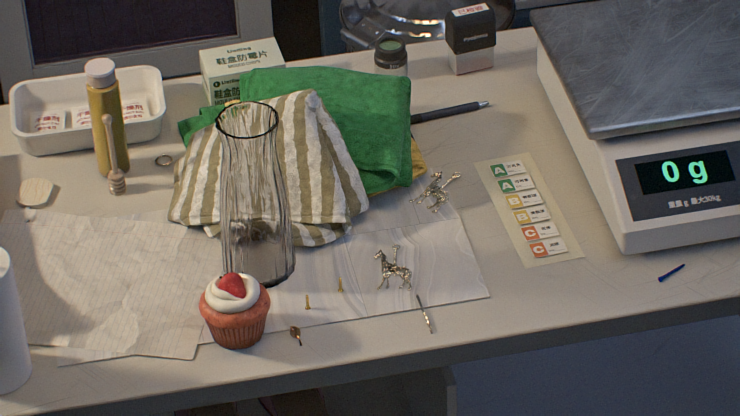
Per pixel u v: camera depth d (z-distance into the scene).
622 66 2.314
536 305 2.162
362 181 2.278
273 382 2.099
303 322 2.152
